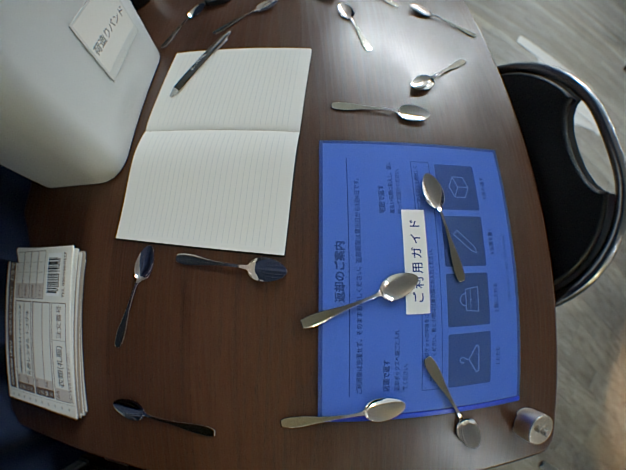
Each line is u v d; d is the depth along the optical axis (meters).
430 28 0.392
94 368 0.271
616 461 0.747
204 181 0.318
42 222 0.317
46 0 0.149
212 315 0.288
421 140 0.336
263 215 0.311
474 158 0.328
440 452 0.248
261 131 0.335
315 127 0.341
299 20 0.395
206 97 0.349
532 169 0.353
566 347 0.921
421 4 0.410
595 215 0.270
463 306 0.285
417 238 0.303
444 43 0.383
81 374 0.260
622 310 0.943
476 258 0.297
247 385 0.270
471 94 0.356
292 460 0.250
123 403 0.257
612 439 0.785
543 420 0.220
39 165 0.255
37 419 0.248
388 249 0.301
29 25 0.142
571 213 0.300
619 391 0.846
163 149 0.326
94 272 0.300
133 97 0.328
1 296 0.287
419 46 0.379
